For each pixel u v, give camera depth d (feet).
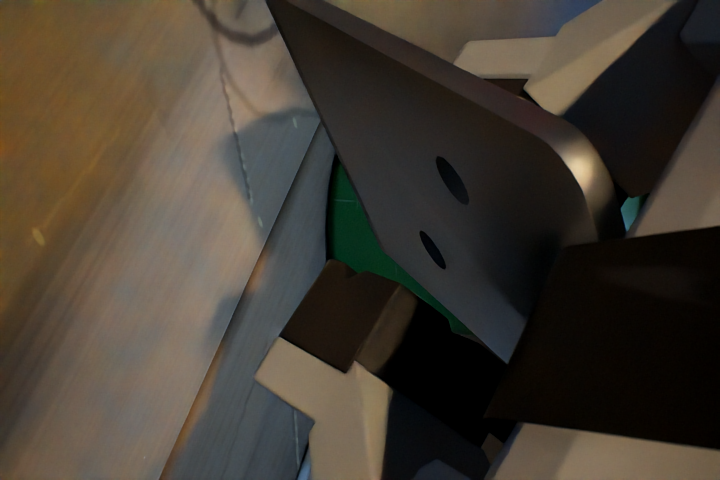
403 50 0.274
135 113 0.696
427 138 0.285
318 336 0.303
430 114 0.271
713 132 0.185
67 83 0.625
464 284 0.341
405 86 0.277
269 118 0.892
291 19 0.349
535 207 0.239
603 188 0.212
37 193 0.605
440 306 1.014
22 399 0.605
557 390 0.170
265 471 0.936
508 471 0.175
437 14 0.394
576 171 0.210
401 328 0.289
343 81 0.333
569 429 0.168
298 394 0.292
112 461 0.698
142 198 0.711
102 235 0.670
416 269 0.395
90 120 0.649
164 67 0.727
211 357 0.821
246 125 0.852
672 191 0.184
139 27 0.694
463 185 0.295
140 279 0.716
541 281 0.266
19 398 0.602
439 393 0.299
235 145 0.836
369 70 0.299
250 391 0.895
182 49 0.748
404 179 0.334
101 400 0.681
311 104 0.975
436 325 0.295
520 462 0.174
